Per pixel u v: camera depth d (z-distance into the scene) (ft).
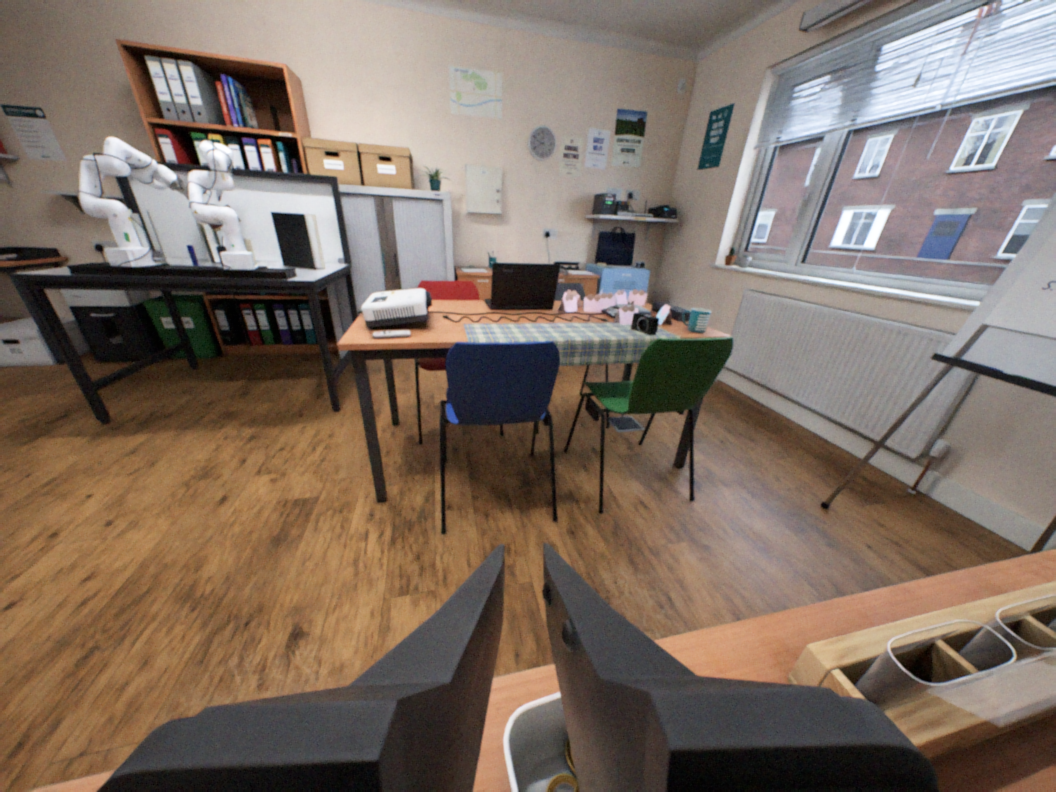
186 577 4.088
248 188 8.062
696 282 11.260
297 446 6.462
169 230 8.099
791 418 8.391
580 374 10.328
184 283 6.113
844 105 7.414
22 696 3.059
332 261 8.997
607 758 0.193
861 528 5.325
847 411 6.983
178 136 8.358
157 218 7.970
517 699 0.985
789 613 1.251
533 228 11.616
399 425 7.290
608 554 4.660
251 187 8.065
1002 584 1.409
